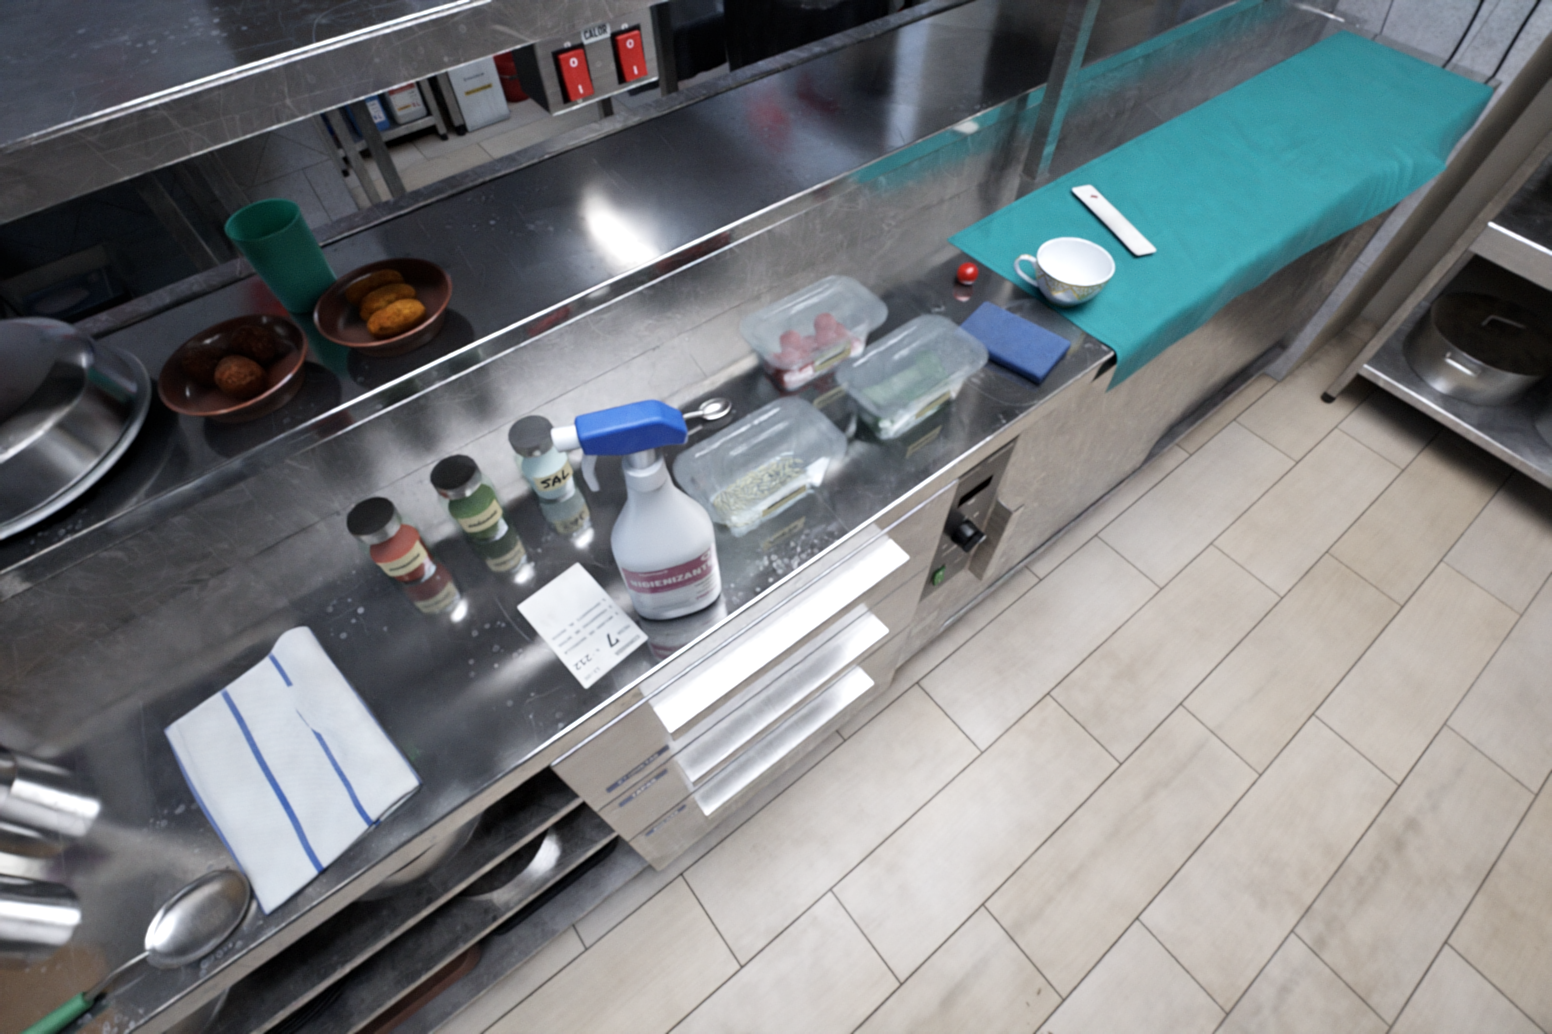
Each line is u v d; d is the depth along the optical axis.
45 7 0.517
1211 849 1.389
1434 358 1.838
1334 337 2.210
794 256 0.985
